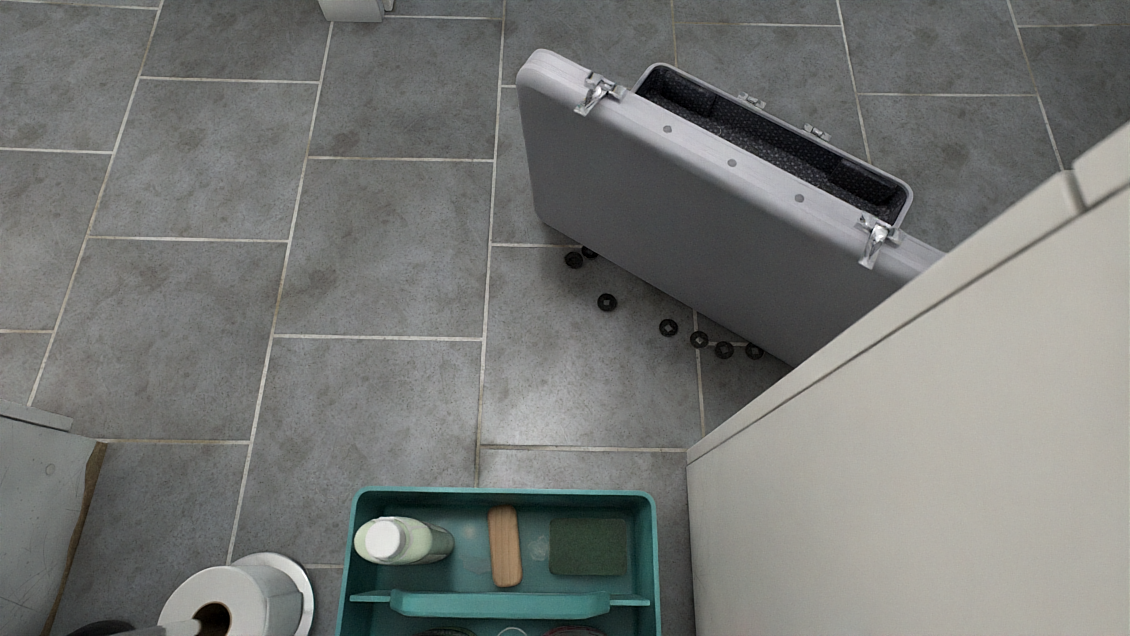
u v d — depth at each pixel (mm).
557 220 827
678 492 801
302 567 753
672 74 980
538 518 784
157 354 857
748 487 518
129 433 817
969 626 248
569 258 917
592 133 584
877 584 314
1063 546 204
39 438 709
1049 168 991
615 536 746
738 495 544
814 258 549
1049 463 210
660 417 836
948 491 260
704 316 890
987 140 1010
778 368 864
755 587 496
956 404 256
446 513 784
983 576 240
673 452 819
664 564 769
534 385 850
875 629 316
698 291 760
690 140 542
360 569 701
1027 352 219
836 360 367
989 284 238
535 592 752
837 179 956
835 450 362
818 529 383
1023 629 221
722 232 603
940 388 266
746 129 992
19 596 693
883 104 1034
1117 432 186
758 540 491
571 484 802
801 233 528
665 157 549
